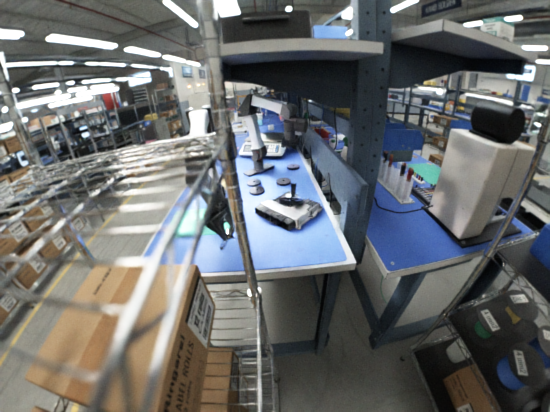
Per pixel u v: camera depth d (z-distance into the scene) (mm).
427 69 492
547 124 299
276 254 682
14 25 2510
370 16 397
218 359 595
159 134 4374
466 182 628
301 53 367
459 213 674
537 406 296
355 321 1298
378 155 610
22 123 257
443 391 698
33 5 2298
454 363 798
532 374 341
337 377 997
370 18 400
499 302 680
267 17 375
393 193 1024
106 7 3816
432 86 4406
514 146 491
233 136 313
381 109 536
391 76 507
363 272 1661
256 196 1023
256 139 1162
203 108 678
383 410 796
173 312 96
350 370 1021
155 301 324
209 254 697
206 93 6697
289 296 1531
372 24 408
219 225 592
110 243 2149
